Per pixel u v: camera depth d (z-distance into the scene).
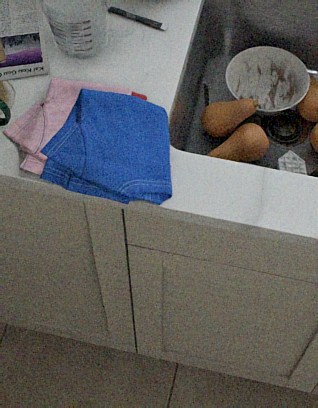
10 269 1.437
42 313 1.641
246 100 1.244
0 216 1.222
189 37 1.146
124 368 1.809
